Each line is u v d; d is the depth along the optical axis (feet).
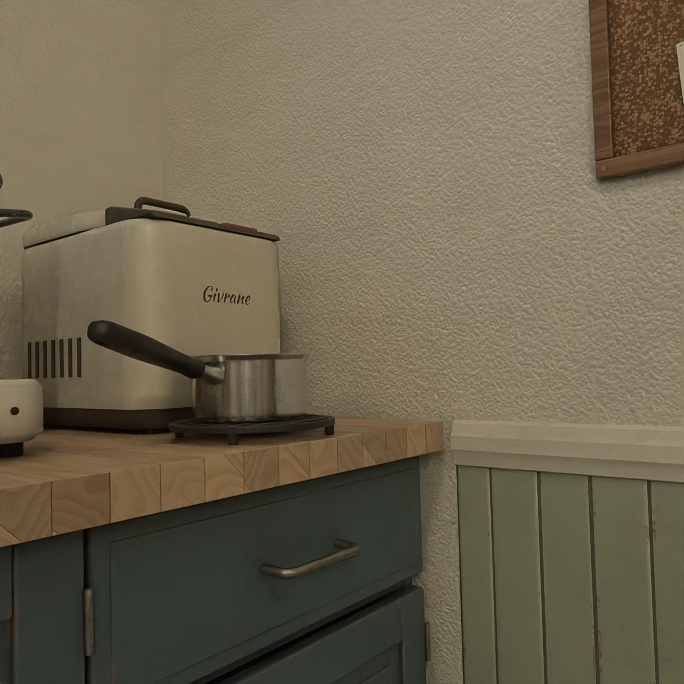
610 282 2.444
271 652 3.271
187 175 4.033
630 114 2.378
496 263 2.734
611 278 2.442
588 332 2.492
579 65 2.528
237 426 2.066
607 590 2.436
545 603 2.586
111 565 1.644
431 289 2.929
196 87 3.990
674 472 2.279
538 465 2.587
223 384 2.230
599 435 2.434
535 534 2.612
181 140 4.075
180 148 4.081
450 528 2.852
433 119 2.935
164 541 1.768
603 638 2.442
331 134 3.309
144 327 2.509
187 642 1.812
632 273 2.396
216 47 3.878
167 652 1.760
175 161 4.111
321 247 3.341
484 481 2.755
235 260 2.823
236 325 2.811
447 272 2.879
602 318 2.460
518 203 2.676
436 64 2.929
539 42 2.630
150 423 2.505
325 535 2.286
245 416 2.217
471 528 2.790
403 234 3.027
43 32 3.614
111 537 1.652
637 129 2.362
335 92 3.297
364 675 2.468
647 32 2.345
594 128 2.436
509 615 2.676
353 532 2.409
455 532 2.836
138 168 4.054
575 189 2.531
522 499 2.648
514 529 2.667
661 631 2.319
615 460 2.387
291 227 3.475
